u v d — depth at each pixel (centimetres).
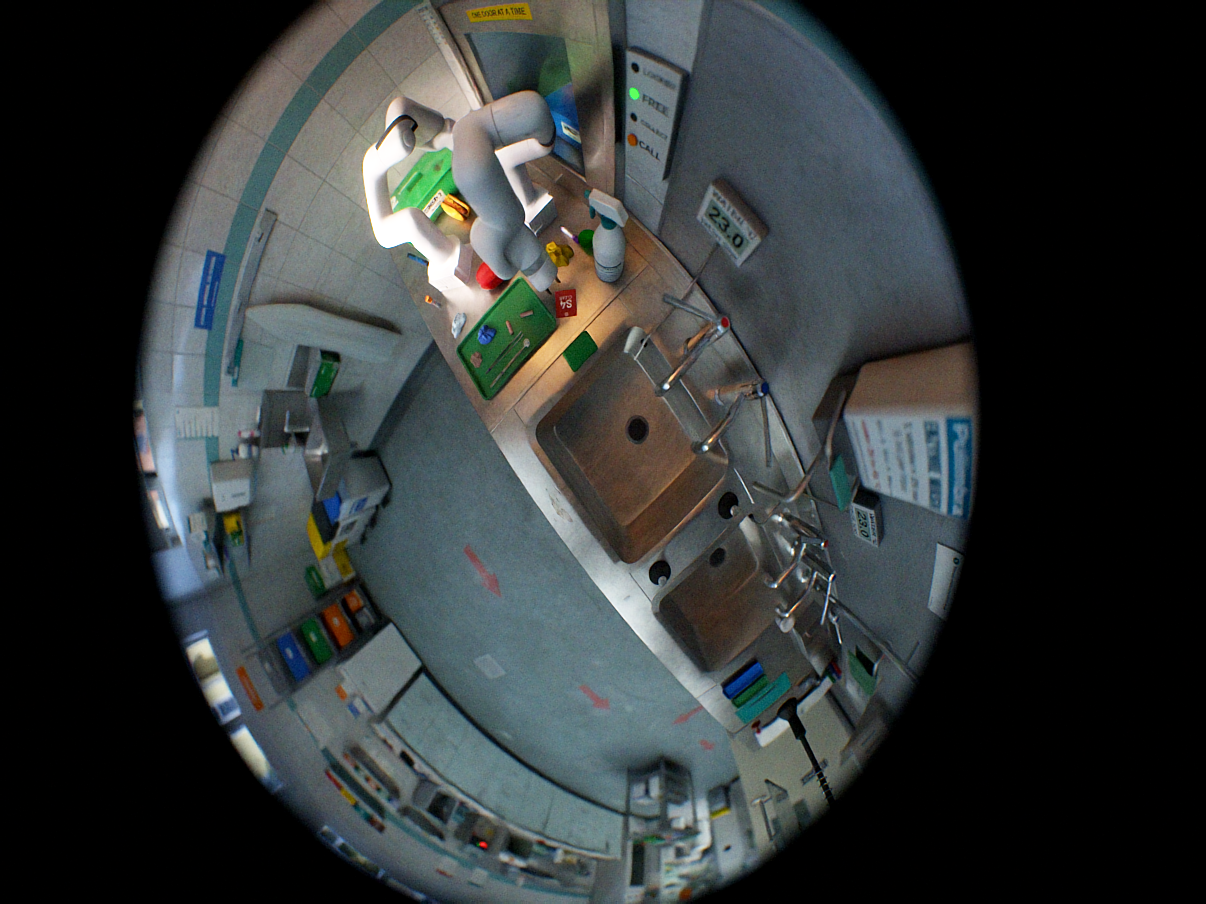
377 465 183.2
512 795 119.5
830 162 7.4
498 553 167.8
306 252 53.6
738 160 18.9
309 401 97.7
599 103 26.3
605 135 32.5
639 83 18.9
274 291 48.6
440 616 182.4
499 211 35.0
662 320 57.5
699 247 40.2
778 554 52.2
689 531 59.1
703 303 49.6
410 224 46.0
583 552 65.1
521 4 12.1
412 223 46.1
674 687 140.0
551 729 163.1
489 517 168.5
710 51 8.8
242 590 72.1
